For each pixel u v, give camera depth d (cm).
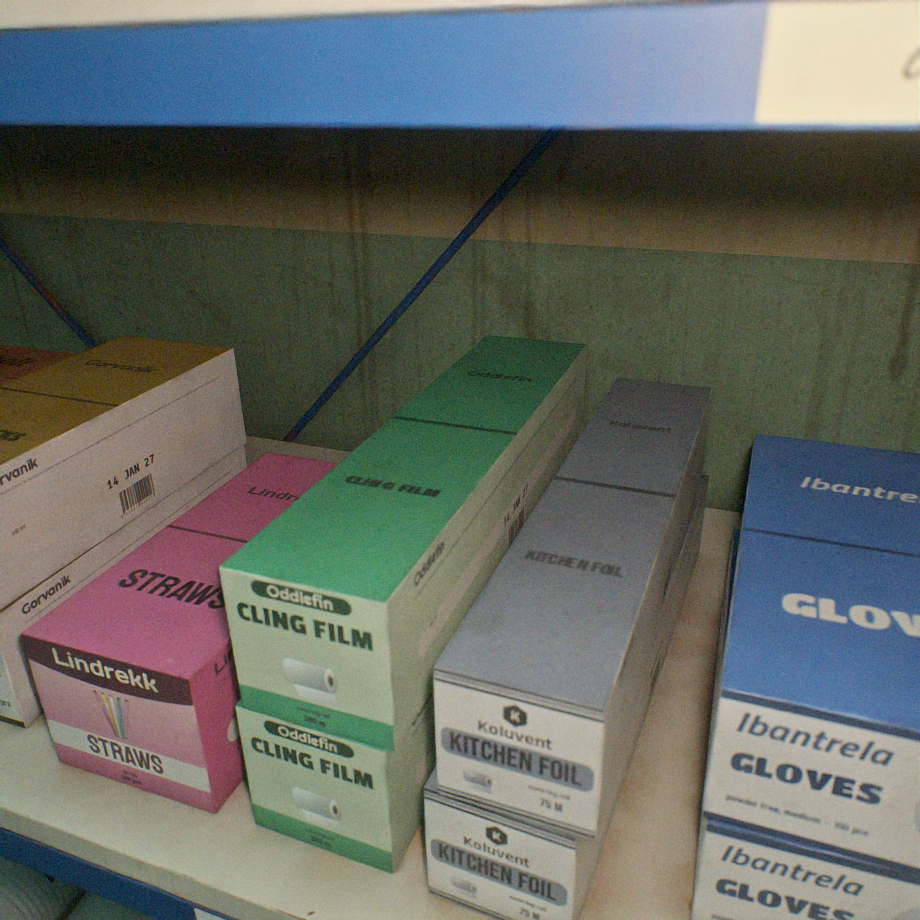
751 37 16.4
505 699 29.9
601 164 62.0
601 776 29.9
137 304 83.9
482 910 35.5
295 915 35.8
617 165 61.6
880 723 27.7
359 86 19.6
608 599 34.2
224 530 48.8
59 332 89.5
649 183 61.3
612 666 30.5
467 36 18.3
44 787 42.5
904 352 59.7
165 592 43.2
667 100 17.4
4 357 64.7
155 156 75.9
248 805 41.2
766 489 42.6
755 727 29.5
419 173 67.4
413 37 18.7
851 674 29.8
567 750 29.8
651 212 62.1
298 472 55.6
